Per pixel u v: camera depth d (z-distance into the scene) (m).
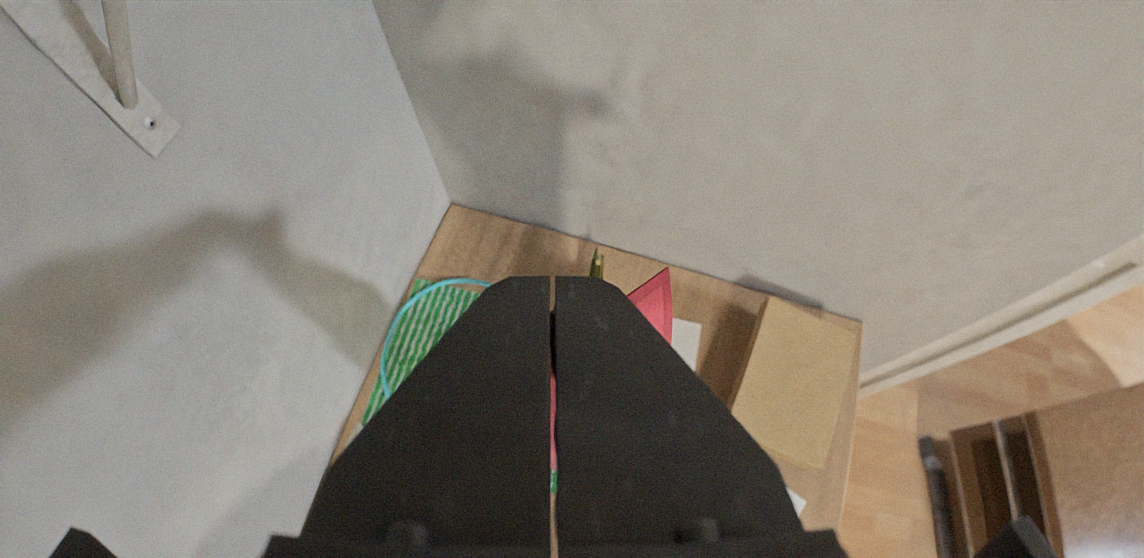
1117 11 0.126
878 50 0.210
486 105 0.369
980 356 1.230
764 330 0.416
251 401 0.293
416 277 0.501
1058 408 0.732
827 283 0.433
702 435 0.068
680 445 0.067
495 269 0.504
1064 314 0.487
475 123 0.395
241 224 0.249
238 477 0.291
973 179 0.253
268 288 0.288
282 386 0.326
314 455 0.391
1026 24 0.158
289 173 0.278
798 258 0.414
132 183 0.171
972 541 0.865
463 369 0.081
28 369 0.135
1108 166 0.190
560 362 0.083
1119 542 0.590
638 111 0.322
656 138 0.341
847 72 0.231
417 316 0.476
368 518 0.054
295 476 0.365
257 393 0.298
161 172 0.185
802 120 0.275
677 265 0.507
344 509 0.055
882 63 0.216
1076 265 0.266
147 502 0.209
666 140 0.340
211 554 0.268
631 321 0.095
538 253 0.511
